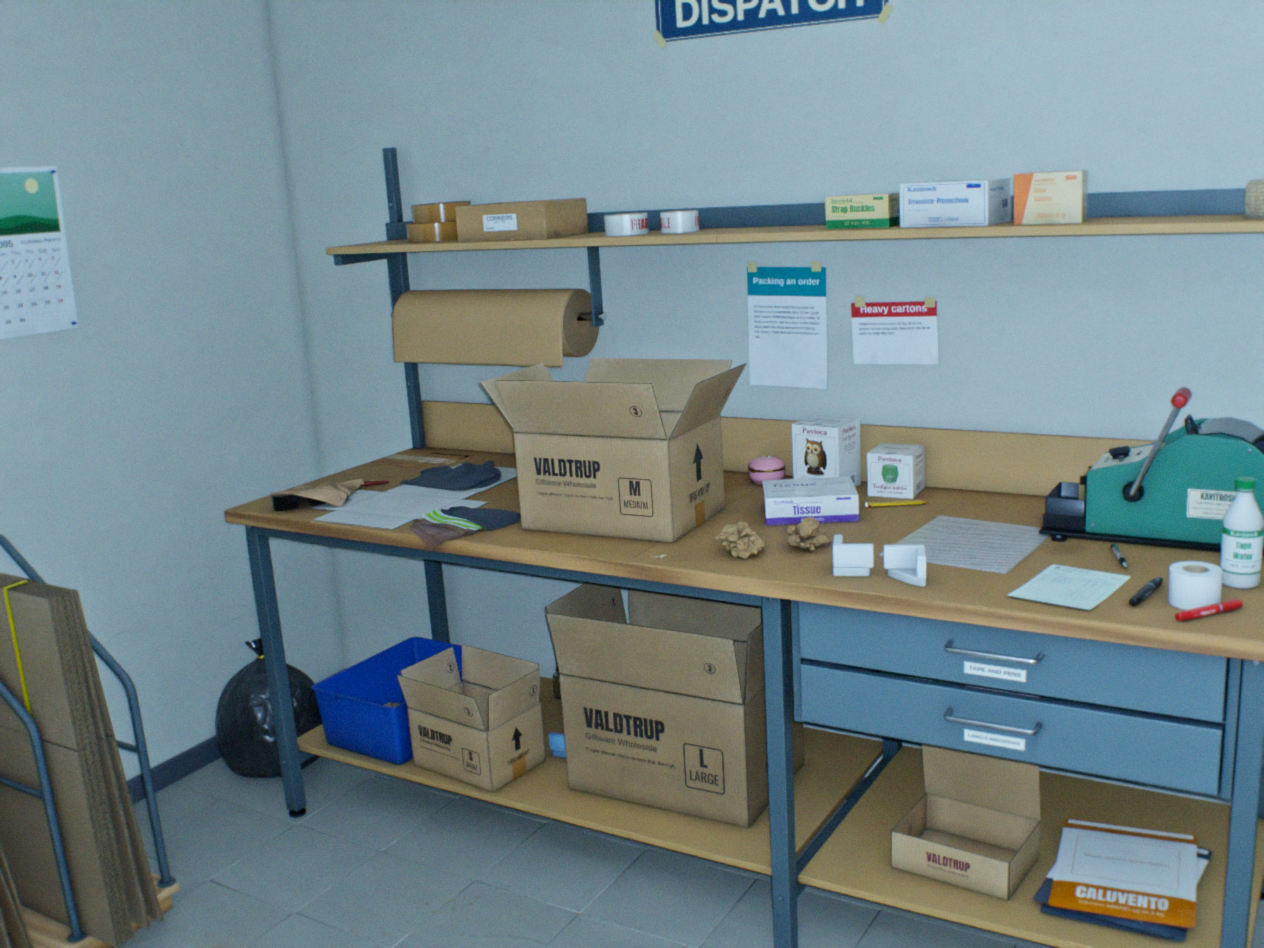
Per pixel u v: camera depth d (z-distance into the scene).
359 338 3.792
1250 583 2.113
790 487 2.752
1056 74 2.574
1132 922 2.290
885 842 2.662
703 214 3.013
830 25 2.803
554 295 3.080
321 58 3.614
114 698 3.396
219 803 3.435
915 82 2.733
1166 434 2.304
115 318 3.318
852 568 2.323
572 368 3.401
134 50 3.301
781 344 3.053
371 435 3.861
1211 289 2.514
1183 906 2.306
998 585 2.223
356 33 3.524
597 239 2.897
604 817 2.847
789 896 2.533
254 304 3.731
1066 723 2.121
